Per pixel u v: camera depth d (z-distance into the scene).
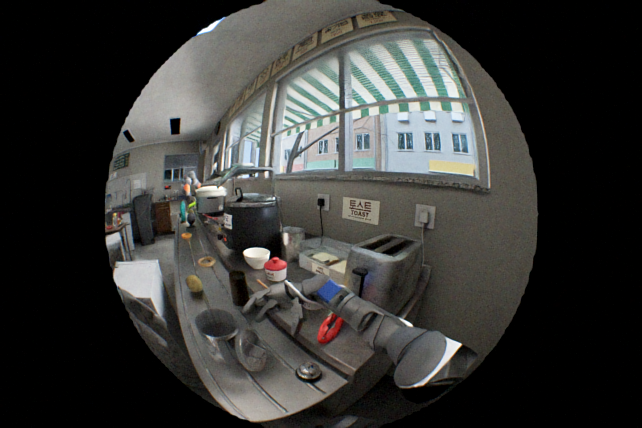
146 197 2.465
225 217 0.871
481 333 0.362
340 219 0.974
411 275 0.457
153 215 3.447
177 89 1.290
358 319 0.297
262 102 1.578
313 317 0.467
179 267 0.701
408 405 0.383
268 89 1.467
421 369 0.087
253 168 1.165
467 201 0.505
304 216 1.182
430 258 0.636
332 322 0.446
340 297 0.349
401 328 0.215
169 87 1.097
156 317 0.163
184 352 0.440
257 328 0.447
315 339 0.374
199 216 1.861
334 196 0.990
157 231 3.585
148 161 3.016
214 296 0.562
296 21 0.738
